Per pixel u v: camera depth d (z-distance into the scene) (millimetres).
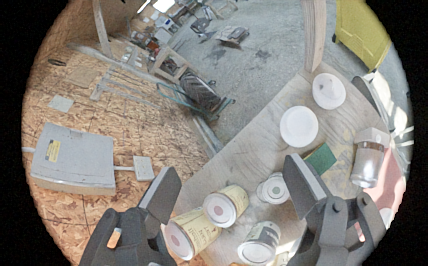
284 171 67
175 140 1098
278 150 330
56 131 157
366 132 120
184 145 1150
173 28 4344
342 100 183
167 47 1566
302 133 225
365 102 154
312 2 69
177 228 259
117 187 399
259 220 306
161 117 1196
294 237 218
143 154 693
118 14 1226
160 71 1862
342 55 718
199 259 365
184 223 288
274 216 284
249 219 326
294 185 51
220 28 2250
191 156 1100
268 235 213
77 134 275
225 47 1972
